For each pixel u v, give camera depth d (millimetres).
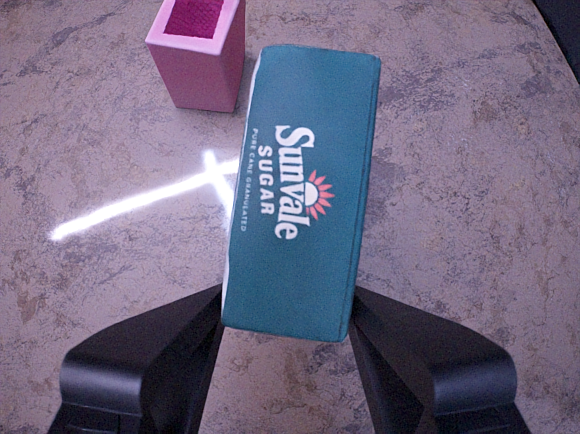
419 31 373
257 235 113
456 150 357
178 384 105
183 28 278
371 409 106
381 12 372
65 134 323
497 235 350
